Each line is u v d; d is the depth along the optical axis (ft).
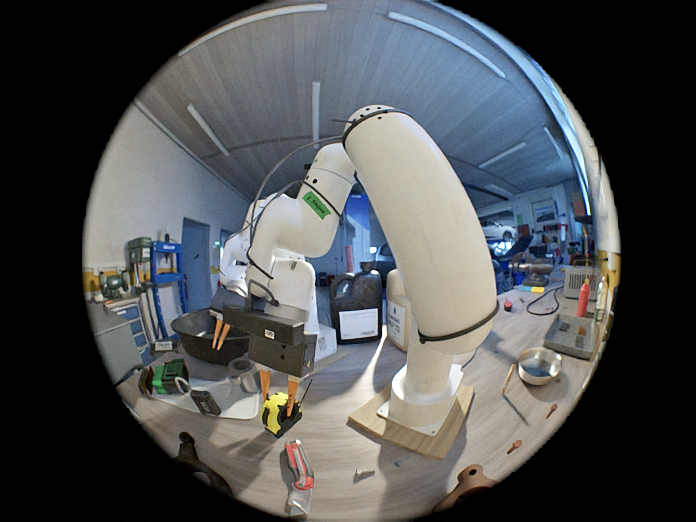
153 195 3.634
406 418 0.593
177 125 3.168
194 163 6.478
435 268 0.343
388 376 1.199
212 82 2.189
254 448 0.363
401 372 0.887
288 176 13.099
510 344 1.085
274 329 0.558
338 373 1.293
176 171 4.990
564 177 5.007
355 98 5.383
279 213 0.724
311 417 0.738
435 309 0.353
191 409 0.410
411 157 0.345
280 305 0.774
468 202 0.338
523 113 2.813
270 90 4.069
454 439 0.378
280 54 2.279
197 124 4.044
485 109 4.159
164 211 4.727
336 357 1.518
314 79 4.002
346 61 3.157
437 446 0.373
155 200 3.864
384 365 1.380
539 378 0.377
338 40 2.062
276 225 0.723
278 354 0.704
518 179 9.908
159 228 4.486
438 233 0.334
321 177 0.756
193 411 0.409
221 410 0.559
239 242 1.400
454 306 0.329
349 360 1.517
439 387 0.613
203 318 1.711
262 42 1.405
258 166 10.460
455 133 7.021
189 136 4.489
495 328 1.549
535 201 11.296
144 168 2.439
